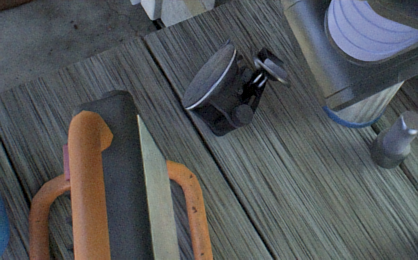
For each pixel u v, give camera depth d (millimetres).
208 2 1133
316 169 574
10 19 1553
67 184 501
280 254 527
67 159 400
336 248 540
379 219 561
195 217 516
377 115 601
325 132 596
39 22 1565
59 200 514
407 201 576
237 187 550
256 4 659
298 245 534
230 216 536
